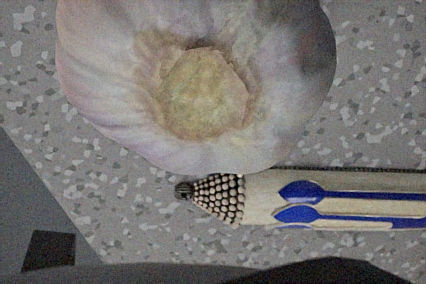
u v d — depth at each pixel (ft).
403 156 0.908
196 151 0.593
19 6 0.752
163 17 0.532
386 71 0.846
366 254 0.978
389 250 0.980
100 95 0.569
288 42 0.559
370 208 0.893
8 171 3.075
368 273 0.202
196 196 0.879
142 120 0.575
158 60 0.537
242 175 0.869
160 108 0.557
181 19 0.533
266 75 0.563
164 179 0.878
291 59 0.566
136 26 0.533
